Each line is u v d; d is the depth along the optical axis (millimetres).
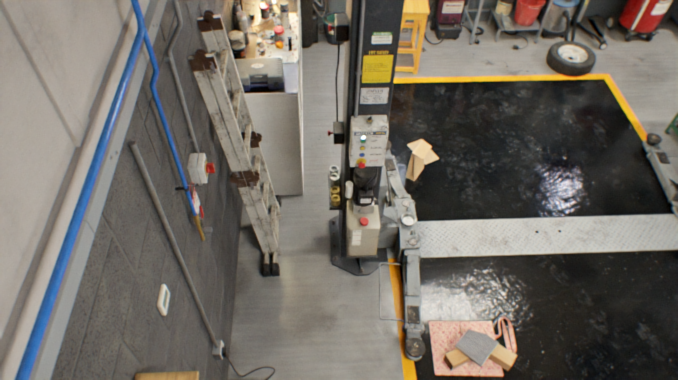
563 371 3238
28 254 1022
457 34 5508
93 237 1215
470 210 4062
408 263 3523
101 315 1344
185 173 2272
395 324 3433
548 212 4056
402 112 4804
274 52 3598
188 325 2258
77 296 1214
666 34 5678
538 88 5051
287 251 3798
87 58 1318
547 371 3237
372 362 3264
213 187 2912
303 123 4695
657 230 3929
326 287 3608
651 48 5504
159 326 1844
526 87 5059
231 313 3407
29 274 1011
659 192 4200
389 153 4373
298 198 4125
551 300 3558
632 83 5115
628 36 5514
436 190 4192
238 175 3028
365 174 2853
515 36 5627
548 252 3811
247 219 3985
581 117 4782
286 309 3496
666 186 4140
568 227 3939
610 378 3212
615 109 4859
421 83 5085
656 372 3239
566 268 3725
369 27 2265
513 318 3468
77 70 1259
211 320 2753
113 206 1446
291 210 4046
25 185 1018
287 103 3388
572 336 3389
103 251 1371
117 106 1280
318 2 5185
